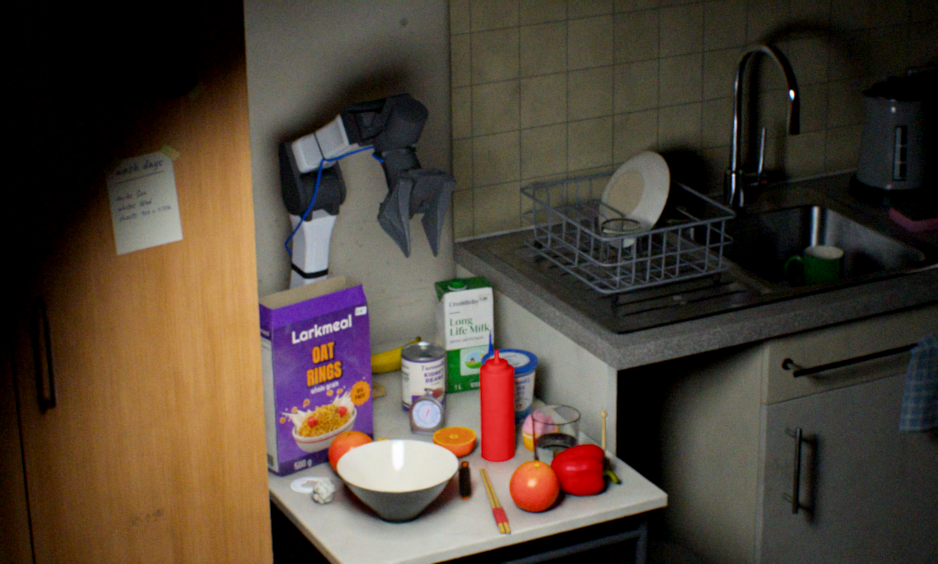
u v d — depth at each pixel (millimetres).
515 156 4098
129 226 3118
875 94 4314
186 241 3167
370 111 3447
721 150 4311
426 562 3292
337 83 3893
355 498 3466
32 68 2978
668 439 4152
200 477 3299
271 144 3871
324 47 3859
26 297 3079
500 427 3564
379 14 3888
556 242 4087
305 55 3847
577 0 4054
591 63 4111
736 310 3747
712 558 4076
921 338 3880
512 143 4086
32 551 3220
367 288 4052
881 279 3878
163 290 3174
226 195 3174
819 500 3946
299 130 3888
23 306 3081
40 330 3104
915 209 4145
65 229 3074
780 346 3790
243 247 3212
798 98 3996
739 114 4178
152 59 3055
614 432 3683
